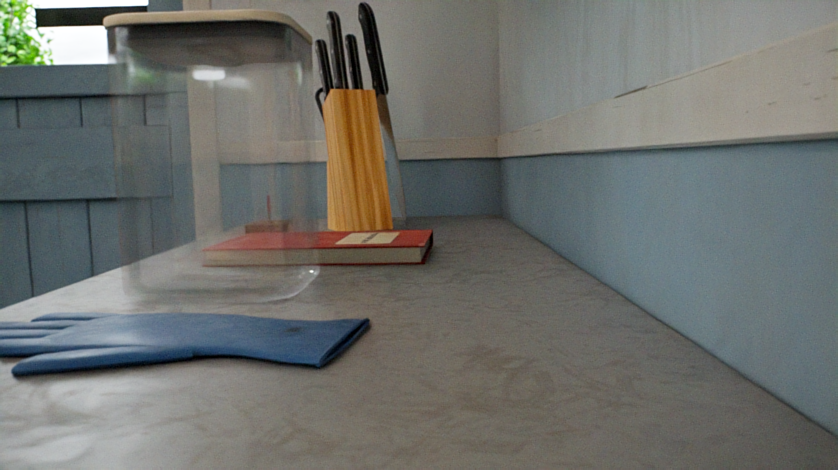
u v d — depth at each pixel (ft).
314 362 1.095
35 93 4.502
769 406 0.889
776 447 0.764
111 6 4.573
